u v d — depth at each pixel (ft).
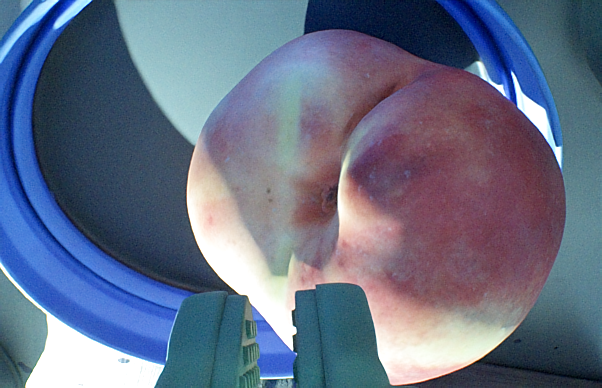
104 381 1.061
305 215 0.514
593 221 0.854
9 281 0.882
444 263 0.437
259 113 0.511
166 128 0.699
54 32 0.589
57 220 0.764
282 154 0.504
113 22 0.618
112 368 1.034
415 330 0.453
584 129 0.746
